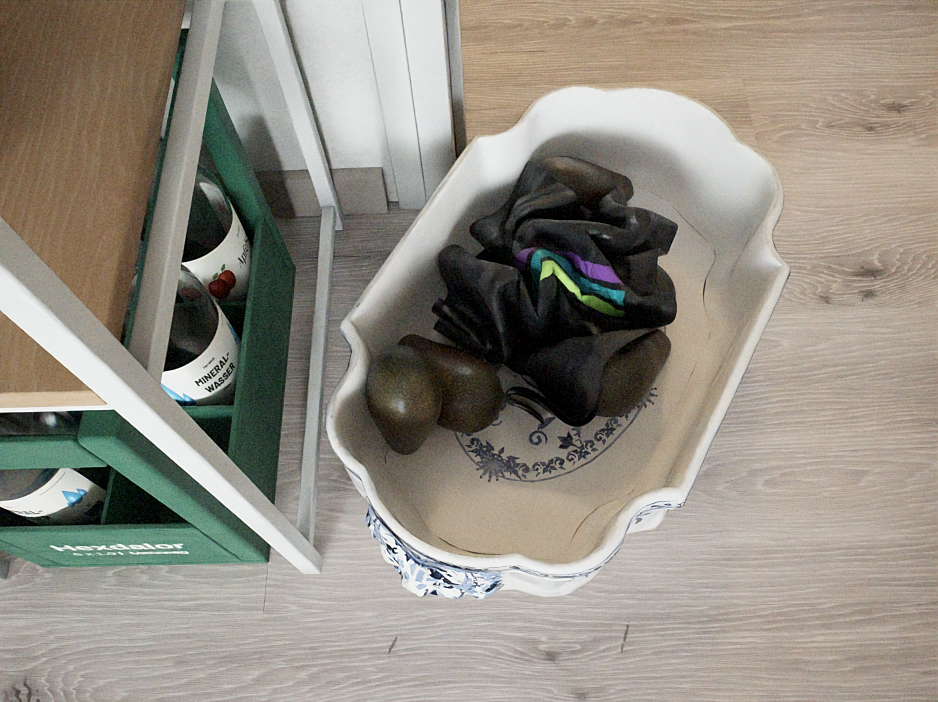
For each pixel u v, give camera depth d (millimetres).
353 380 628
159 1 443
